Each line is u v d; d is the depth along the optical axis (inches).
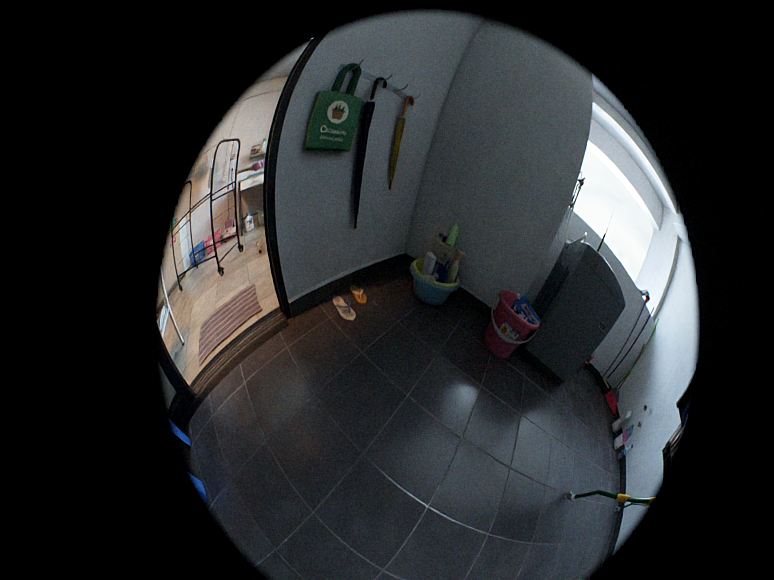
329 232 28.29
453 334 41.59
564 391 39.44
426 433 23.60
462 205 41.02
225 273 25.72
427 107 24.11
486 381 34.33
